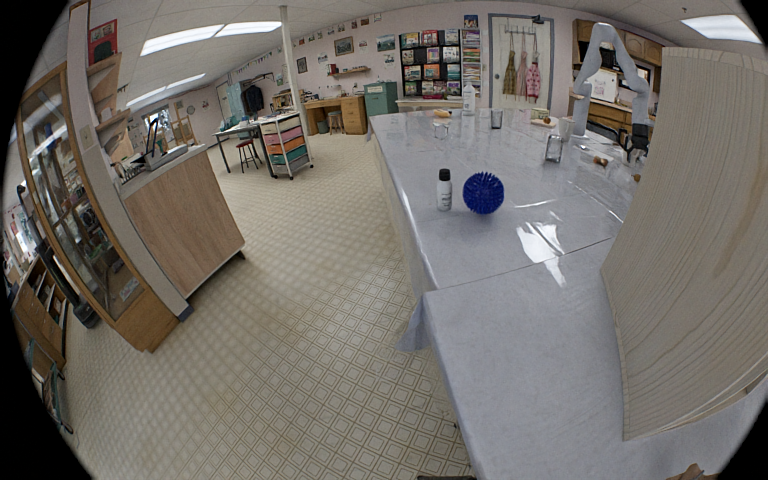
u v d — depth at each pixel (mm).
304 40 4005
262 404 751
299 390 831
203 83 5248
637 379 159
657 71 1739
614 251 313
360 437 674
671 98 145
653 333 163
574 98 2590
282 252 1628
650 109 2197
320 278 1403
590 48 699
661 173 192
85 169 406
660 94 167
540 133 1158
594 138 1143
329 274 1428
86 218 838
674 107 143
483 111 1727
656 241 198
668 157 173
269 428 662
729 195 72
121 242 675
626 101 2386
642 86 500
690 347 94
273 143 2517
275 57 4514
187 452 429
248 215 2136
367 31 3524
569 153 885
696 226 123
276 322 1134
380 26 3391
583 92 965
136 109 3367
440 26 3063
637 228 249
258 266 1512
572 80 2701
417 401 797
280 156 2590
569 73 2664
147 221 842
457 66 3362
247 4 1580
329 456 598
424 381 869
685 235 141
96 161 465
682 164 146
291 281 1388
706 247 104
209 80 5229
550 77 2841
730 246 69
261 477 464
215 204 1280
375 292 1296
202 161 1129
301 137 2750
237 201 2448
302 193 2410
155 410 532
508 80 3151
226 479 400
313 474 524
